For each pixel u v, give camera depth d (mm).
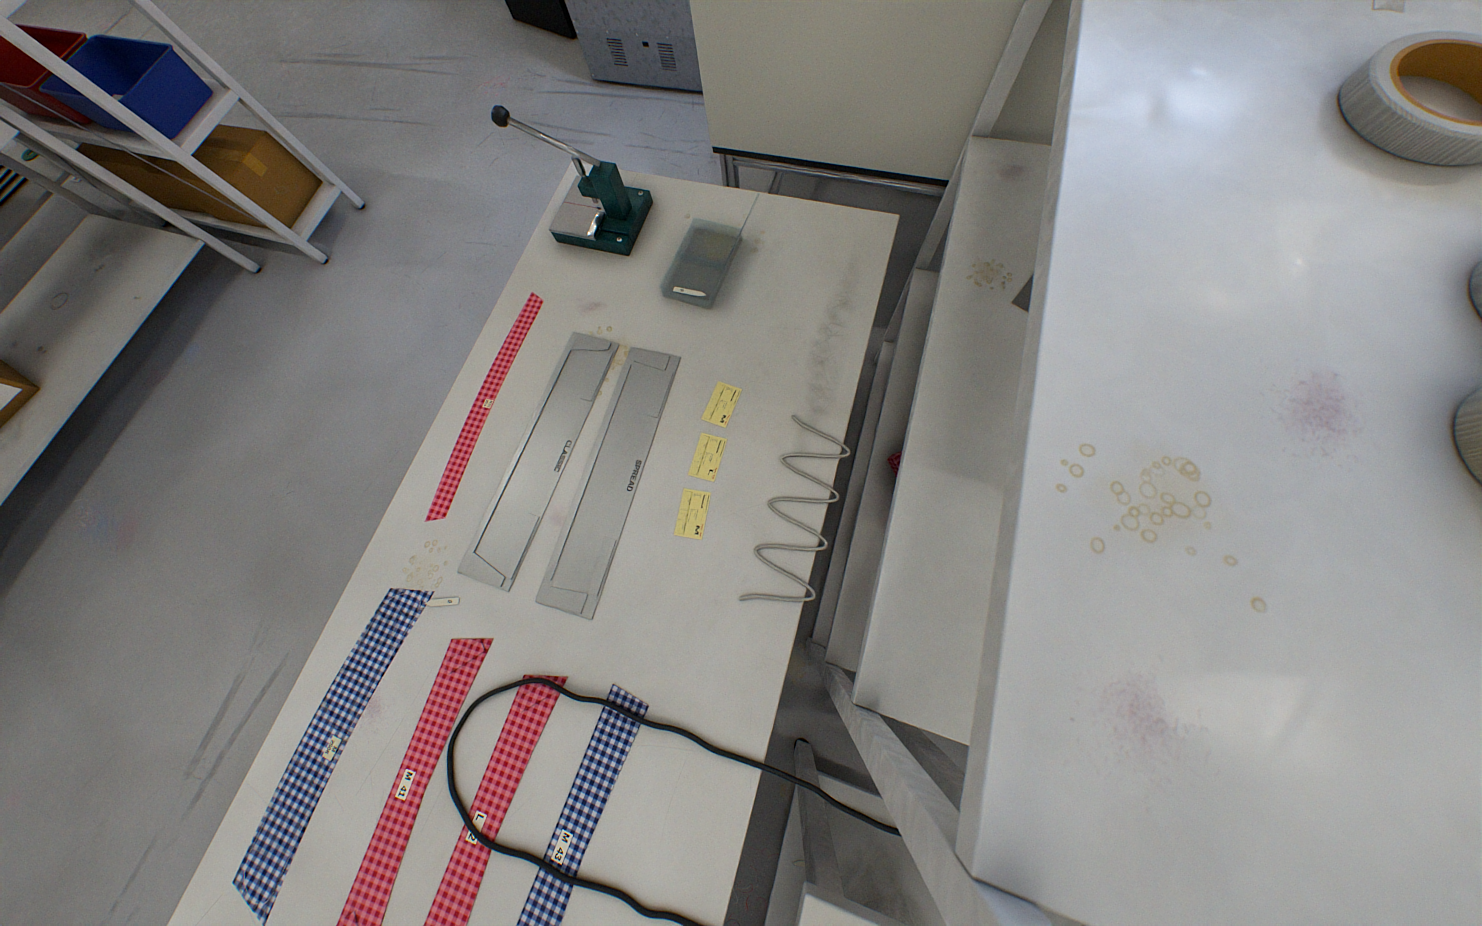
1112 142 350
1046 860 219
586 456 781
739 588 689
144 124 1458
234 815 655
